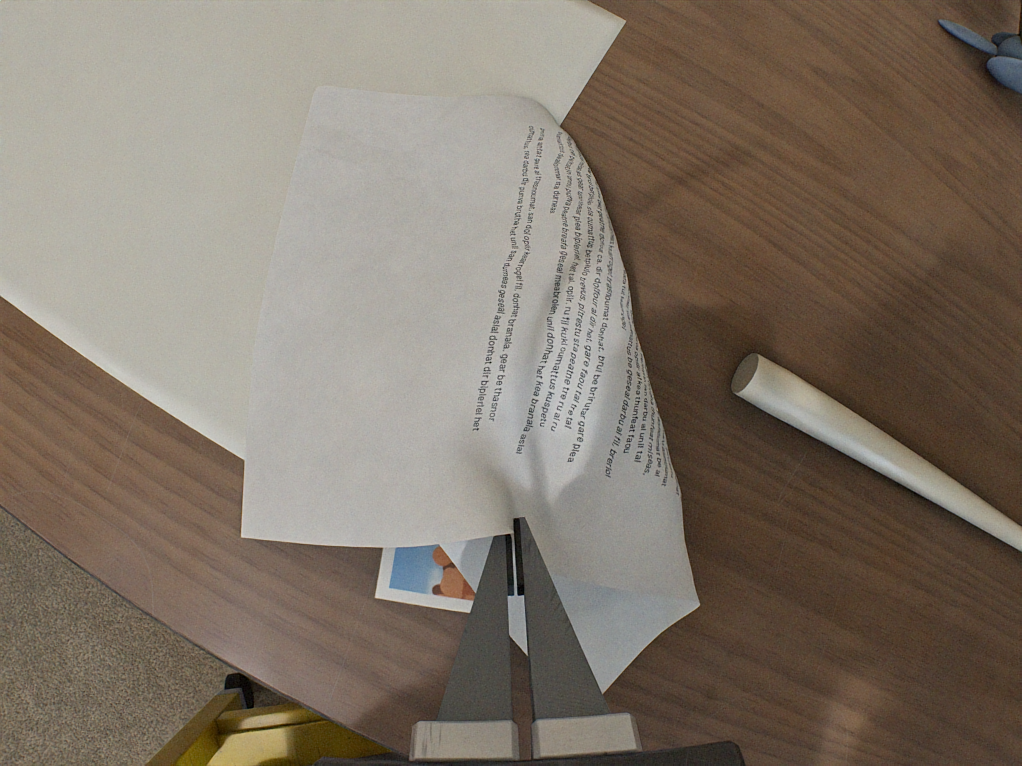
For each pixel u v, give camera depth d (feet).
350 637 0.736
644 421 0.716
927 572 0.910
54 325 0.736
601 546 0.687
